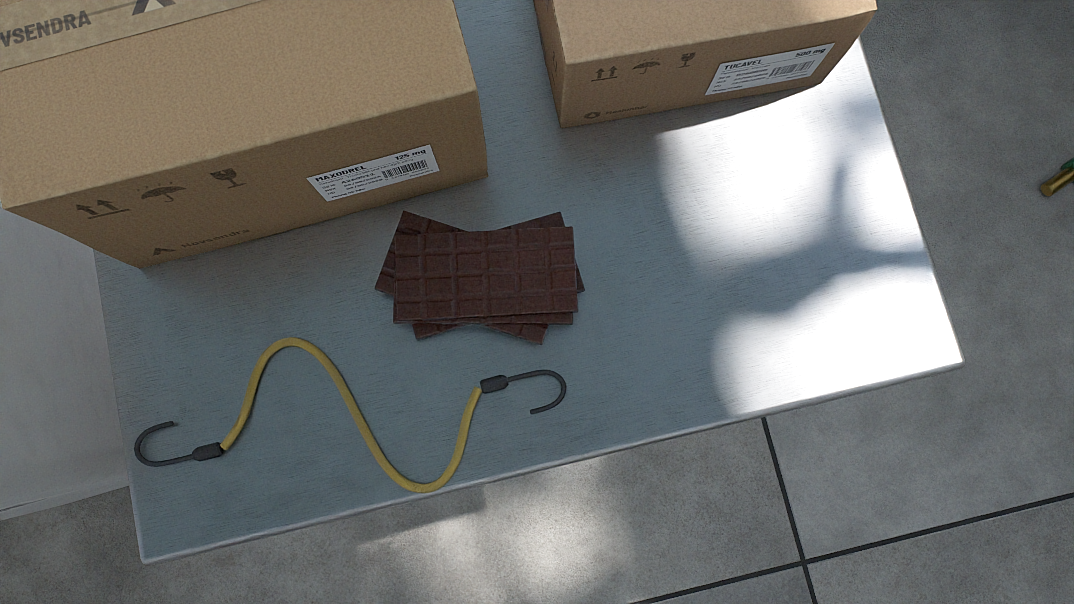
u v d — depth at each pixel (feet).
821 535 4.635
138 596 4.565
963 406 4.757
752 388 2.412
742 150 2.532
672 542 4.625
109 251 2.252
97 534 4.618
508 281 2.340
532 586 4.583
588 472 4.686
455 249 2.360
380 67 1.878
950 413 4.750
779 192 2.511
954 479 4.689
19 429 2.256
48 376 2.494
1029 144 5.020
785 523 4.645
